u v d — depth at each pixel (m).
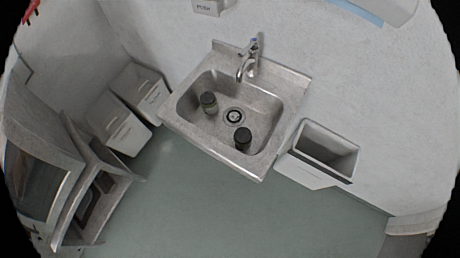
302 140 0.841
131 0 0.638
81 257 0.898
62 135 0.663
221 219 1.128
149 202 1.192
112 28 1.005
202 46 0.693
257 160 0.449
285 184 1.217
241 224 1.105
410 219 0.686
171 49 0.846
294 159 0.688
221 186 1.238
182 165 1.323
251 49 0.510
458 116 0.155
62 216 0.570
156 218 1.135
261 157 0.452
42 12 0.425
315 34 0.385
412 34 0.202
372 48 0.310
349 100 0.484
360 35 0.307
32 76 0.573
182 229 1.099
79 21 0.738
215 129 0.630
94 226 0.910
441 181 0.332
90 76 1.033
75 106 1.007
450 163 0.248
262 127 0.624
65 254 0.598
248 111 0.657
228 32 0.551
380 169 0.633
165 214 1.150
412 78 0.274
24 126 0.332
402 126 0.396
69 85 0.893
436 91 0.224
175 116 0.522
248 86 0.577
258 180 0.445
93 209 0.953
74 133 0.801
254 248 1.020
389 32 0.248
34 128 0.411
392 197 0.732
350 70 0.401
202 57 0.762
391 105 0.381
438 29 0.114
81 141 0.775
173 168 1.314
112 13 0.826
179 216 1.143
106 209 0.978
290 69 0.526
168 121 0.513
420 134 0.351
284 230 1.064
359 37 0.313
